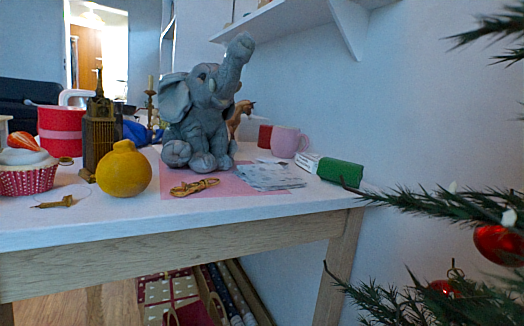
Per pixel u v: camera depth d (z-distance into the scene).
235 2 1.412
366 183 0.572
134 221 0.300
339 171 0.503
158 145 0.677
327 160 0.523
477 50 0.416
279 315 0.947
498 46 0.393
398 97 0.539
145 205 0.335
